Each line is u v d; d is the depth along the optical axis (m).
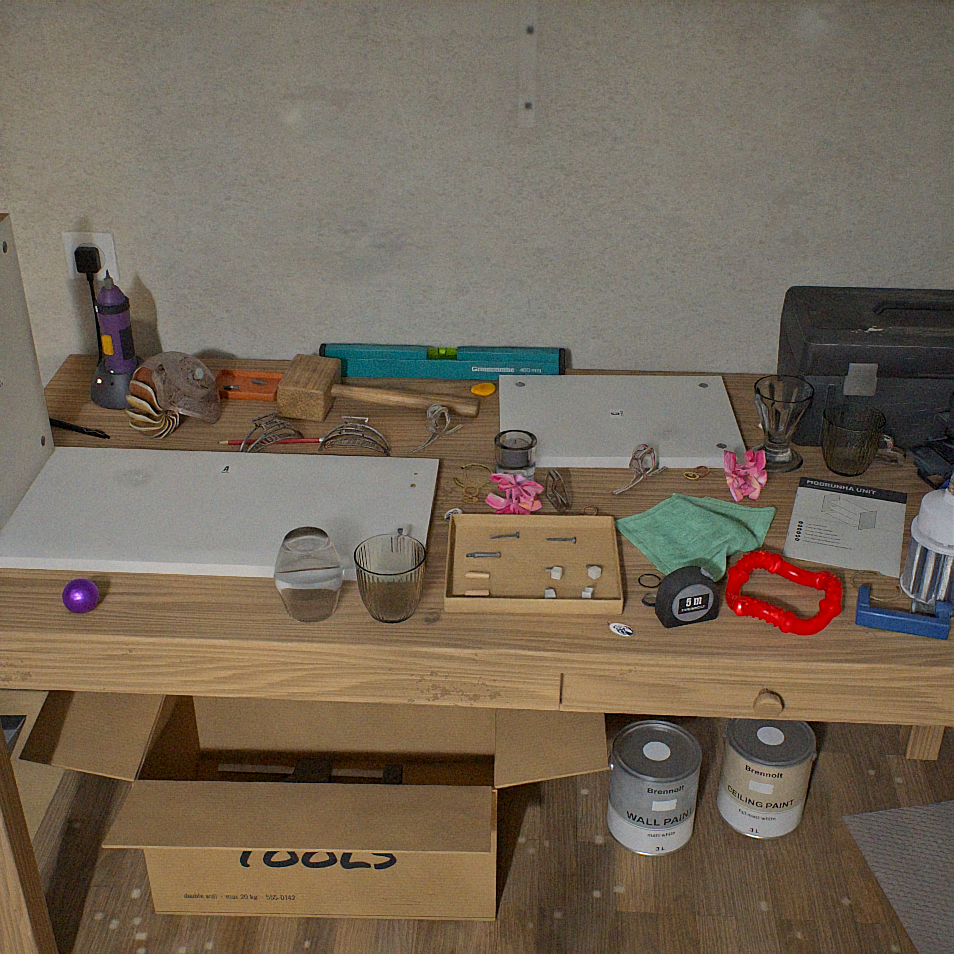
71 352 2.242
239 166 2.053
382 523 1.746
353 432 1.910
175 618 1.598
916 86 1.932
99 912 2.158
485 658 1.553
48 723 2.060
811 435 1.946
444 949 2.098
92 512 1.766
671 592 1.559
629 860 2.258
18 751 2.478
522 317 2.161
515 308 2.153
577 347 2.184
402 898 2.123
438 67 1.957
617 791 2.240
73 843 2.285
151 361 1.921
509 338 2.182
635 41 1.921
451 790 1.979
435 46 1.941
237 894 2.126
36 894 1.915
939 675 1.528
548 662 1.550
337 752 2.439
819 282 2.100
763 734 2.277
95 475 1.847
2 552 1.685
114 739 2.066
